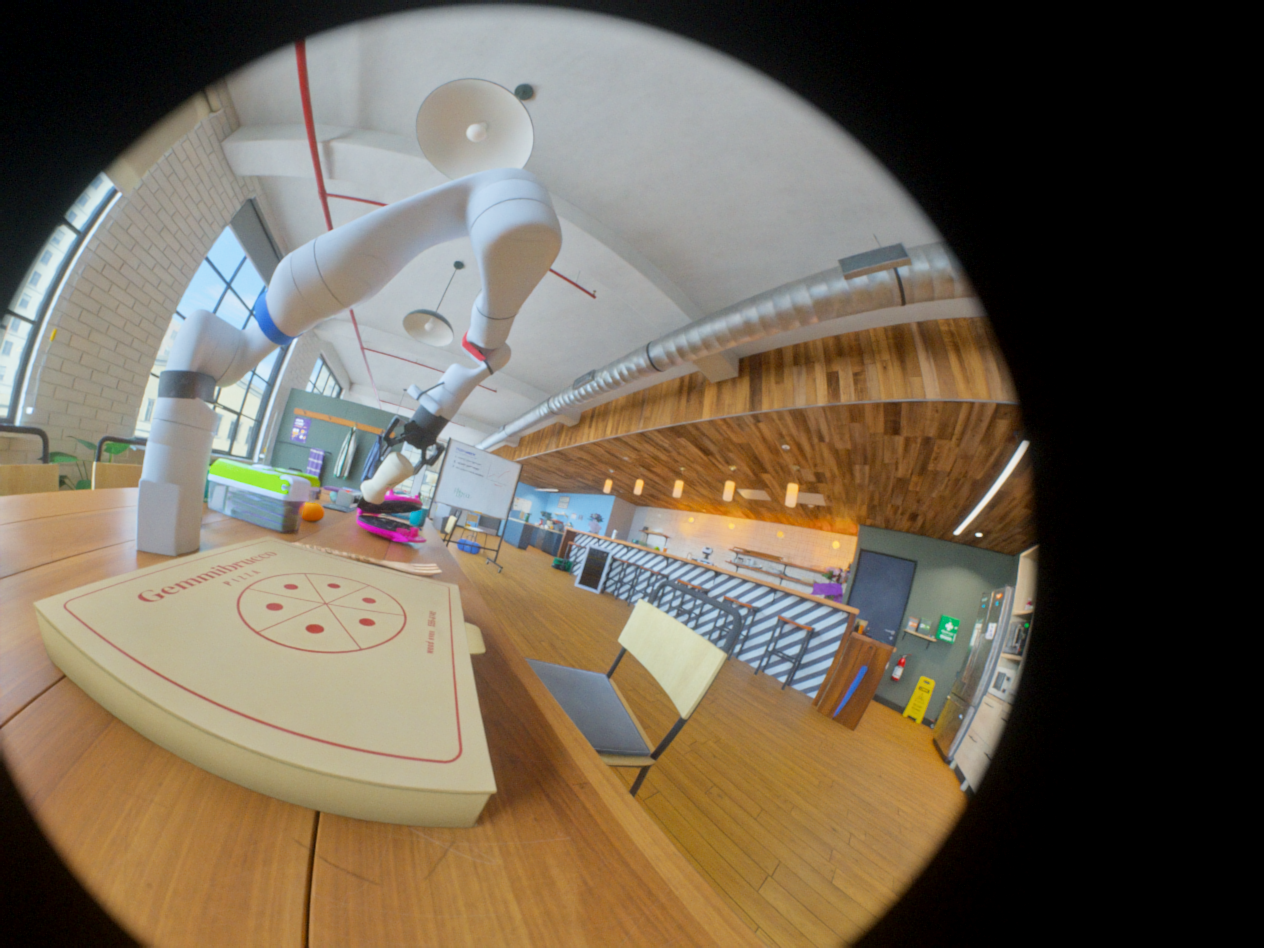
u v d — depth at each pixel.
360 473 3.555
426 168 0.742
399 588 0.300
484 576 3.734
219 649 0.102
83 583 0.085
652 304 1.510
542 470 7.478
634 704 1.376
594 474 6.106
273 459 3.072
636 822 0.101
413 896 0.052
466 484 3.899
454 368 0.465
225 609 0.136
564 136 0.532
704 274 1.164
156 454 0.174
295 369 2.887
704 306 1.451
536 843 0.088
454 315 2.652
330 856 0.057
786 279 0.798
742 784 0.701
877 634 1.622
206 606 0.127
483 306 0.275
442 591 0.335
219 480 0.418
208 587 0.147
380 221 0.141
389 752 0.094
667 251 1.127
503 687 0.229
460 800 0.086
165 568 0.135
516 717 0.191
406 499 0.720
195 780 0.054
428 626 0.230
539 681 0.253
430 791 0.084
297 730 0.085
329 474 3.405
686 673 0.503
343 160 0.599
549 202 0.135
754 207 0.497
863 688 0.961
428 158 0.470
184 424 0.191
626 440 3.528
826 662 1.553
